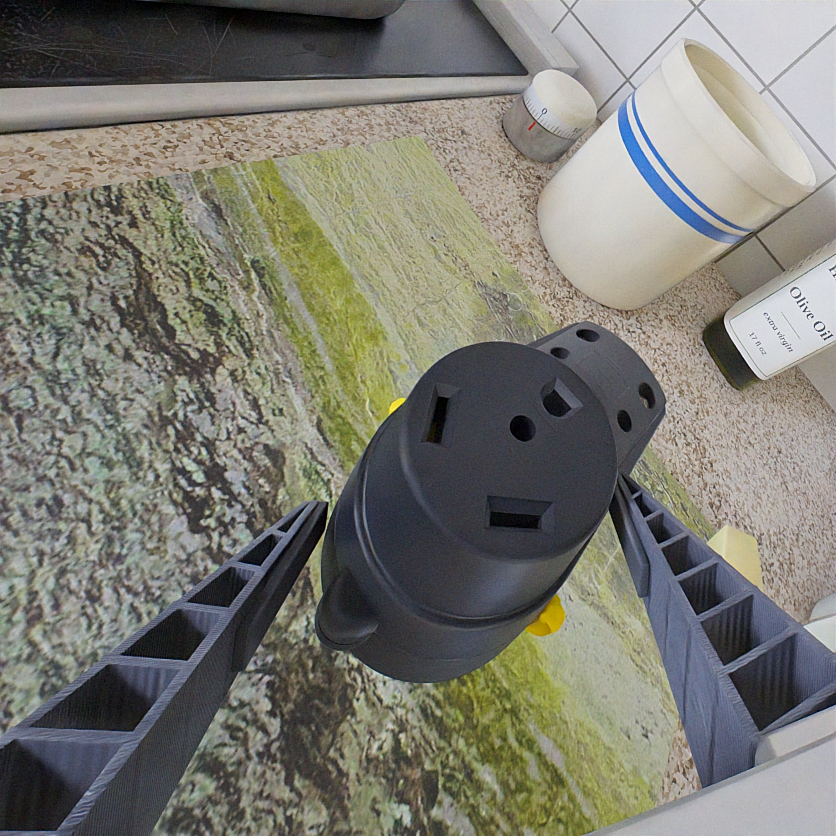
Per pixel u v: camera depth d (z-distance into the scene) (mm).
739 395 354
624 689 168
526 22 448
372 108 277
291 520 81
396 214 238
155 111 186
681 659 64
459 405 91
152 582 109
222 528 125
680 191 255
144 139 176
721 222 265
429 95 325
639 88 290
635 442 131
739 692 55
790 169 330
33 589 95
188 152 185
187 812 91
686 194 255
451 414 89
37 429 111
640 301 316
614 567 198
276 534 76
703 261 299
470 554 70
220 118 205
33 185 142
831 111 397
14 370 114
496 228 288
